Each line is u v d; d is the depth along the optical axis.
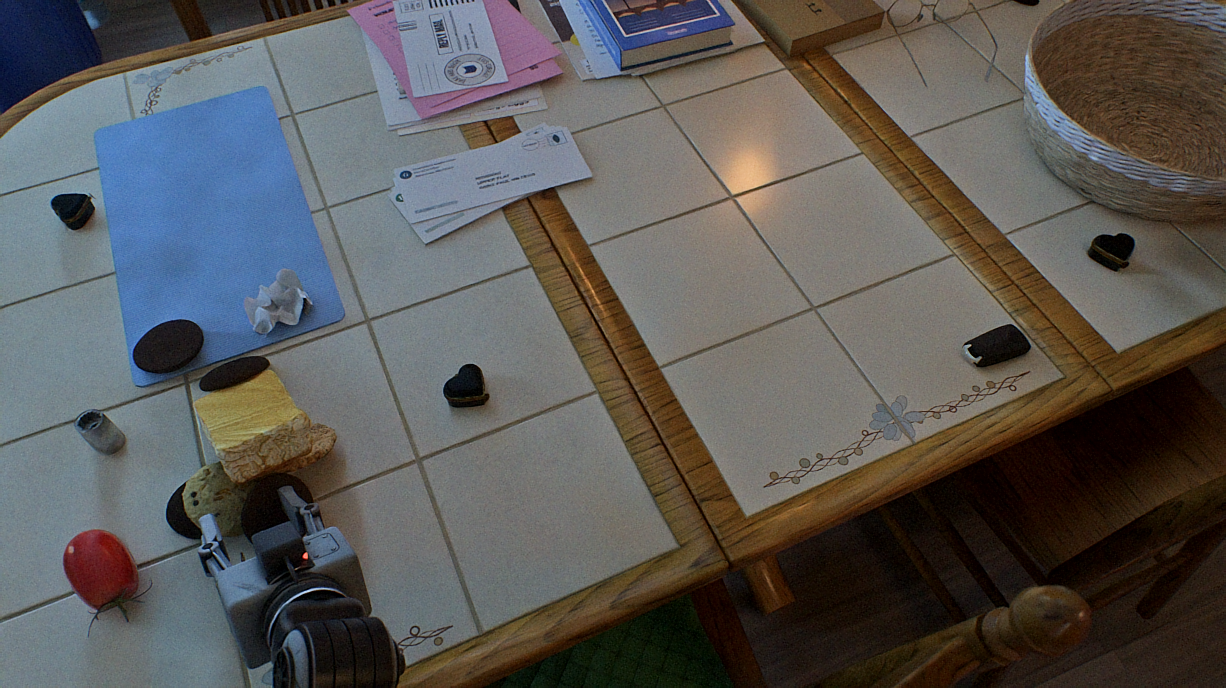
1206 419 1.295
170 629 0.813
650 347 0.999
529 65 1.276
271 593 0.649
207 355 0.990
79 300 1.041
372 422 0.942
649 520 0.875
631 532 0.868
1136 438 1.277
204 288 1.047
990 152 1.186
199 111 1.234
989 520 1.219
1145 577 1.388
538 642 0.805
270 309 1.022
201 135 1.205
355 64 1.300
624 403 0.955
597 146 1.195
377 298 1.041
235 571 0.677
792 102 1.247
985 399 0.957
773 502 0.886
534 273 1.064
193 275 1.058
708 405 0.954
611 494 0.892
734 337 1.008
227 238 1.093
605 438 0.930
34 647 0.804
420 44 1.303
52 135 1.210
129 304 1.033
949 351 0.995
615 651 1.094
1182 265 1.068
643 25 1.281
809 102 1.247
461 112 1.231
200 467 0.911
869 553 1.653
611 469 0.908
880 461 0.913
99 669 0.792
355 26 1.355
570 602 0.827
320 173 1.165
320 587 0.646
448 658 0.797
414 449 0.925
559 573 0.843
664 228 1.106
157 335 0.986
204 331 1.009
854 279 1.057
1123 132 1.200
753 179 1.157
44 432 0.938
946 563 1.641
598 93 1.260
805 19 1.312
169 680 0.786
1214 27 1.203
